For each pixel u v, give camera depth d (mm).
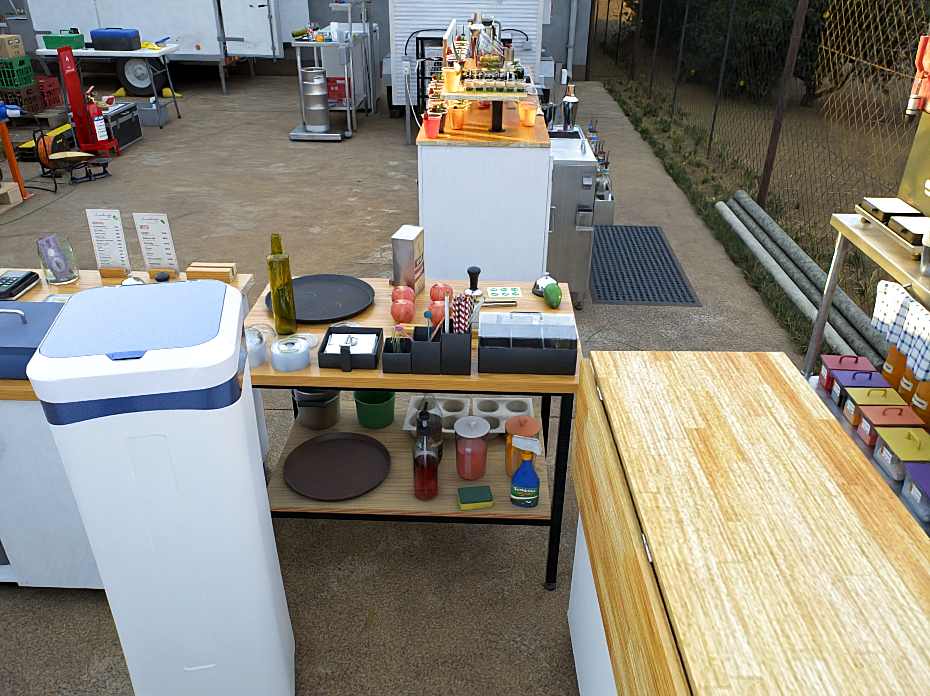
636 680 1137
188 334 1325
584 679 1792
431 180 3416
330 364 1884
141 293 1474
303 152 6759
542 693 1931
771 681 924
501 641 2072
